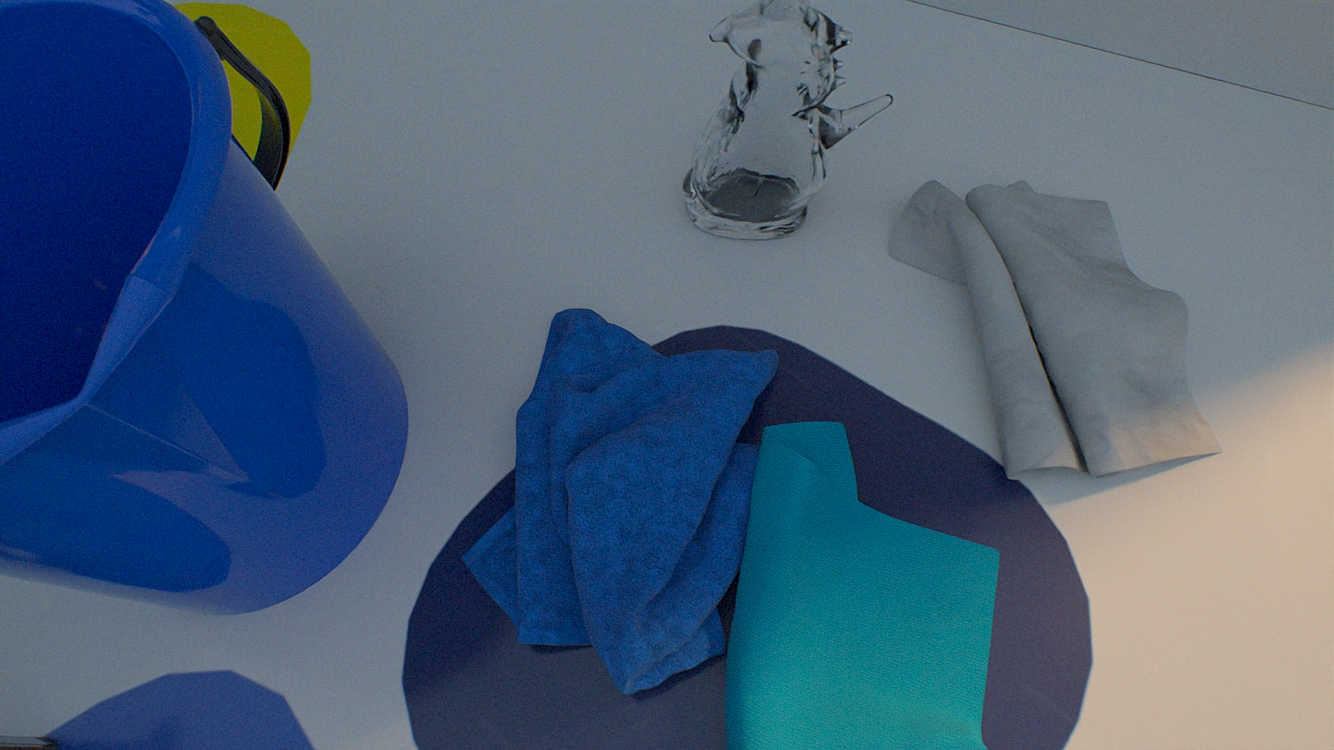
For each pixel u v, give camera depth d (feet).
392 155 2.150
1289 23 1.791
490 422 1.729
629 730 1.406
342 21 2.450
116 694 1.532
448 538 1.612
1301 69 1.857
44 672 1.568
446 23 2.393
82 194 1.475
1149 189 1.840
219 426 1.119
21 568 1.096
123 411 0.908
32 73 1.281
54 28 1.220
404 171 2.117
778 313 1.784
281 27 2.468
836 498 1.477
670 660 1.376
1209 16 1.864
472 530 1.615
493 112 2.189
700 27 2.267
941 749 1.275
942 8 2.195
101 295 1.621
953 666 1.395
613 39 2.281
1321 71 1.839
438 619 1.536
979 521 1.517
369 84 2.298
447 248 1.975
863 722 1.319
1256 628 1.379
